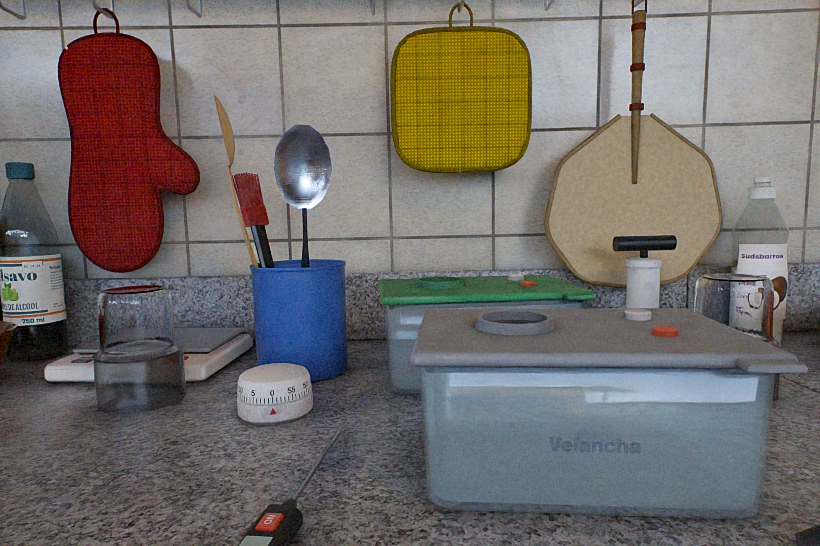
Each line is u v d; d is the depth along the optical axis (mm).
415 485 388
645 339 357
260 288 623
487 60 733
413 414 523
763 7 786
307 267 609
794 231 823
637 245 694
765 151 809
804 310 822
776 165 812
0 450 468
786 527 332
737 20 788
